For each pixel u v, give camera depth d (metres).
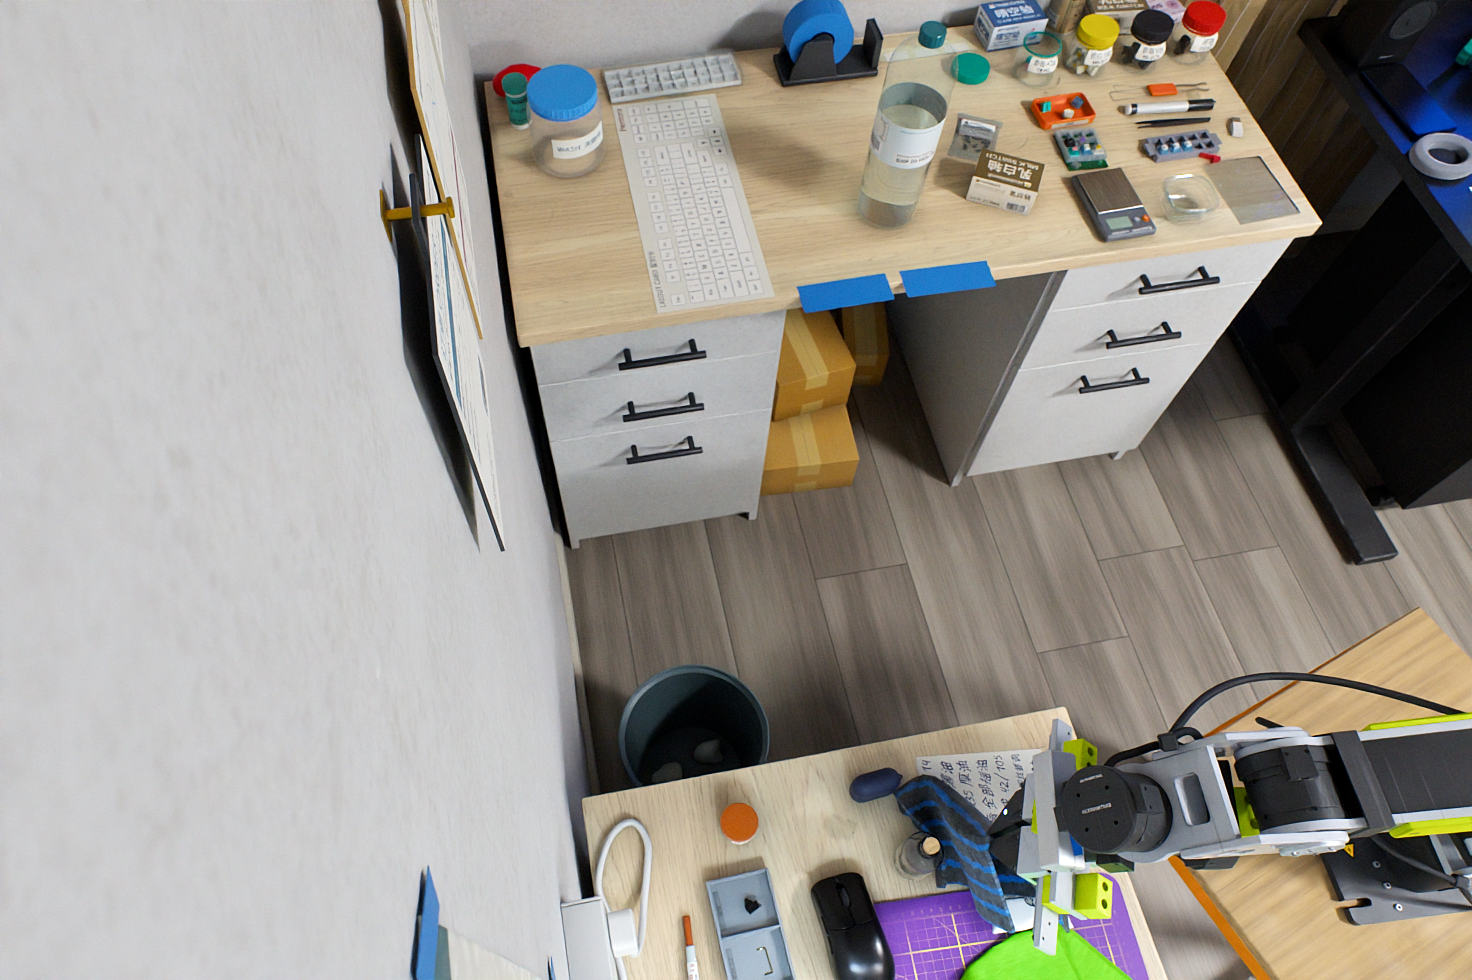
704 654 1.959
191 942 0.163
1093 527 2.103
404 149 0.606
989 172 1.496
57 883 0.129
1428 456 1.971
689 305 1.427
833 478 2.100
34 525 0.137
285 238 0.295
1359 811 0.734
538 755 0.847
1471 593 2.044
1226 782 0.764
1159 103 1.619
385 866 0.293
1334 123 2.023
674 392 1.612
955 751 1.131
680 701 1.775
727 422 1.720
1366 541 2.050
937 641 1.978
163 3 0.222
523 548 1.075
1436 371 1.922
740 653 1.961
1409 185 1.591
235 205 0.251
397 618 0.368
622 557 2.055
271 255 0.277
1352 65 1.694
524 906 0.591
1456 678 1.170
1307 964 1.023
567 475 1.771
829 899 1.029
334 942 0.235
